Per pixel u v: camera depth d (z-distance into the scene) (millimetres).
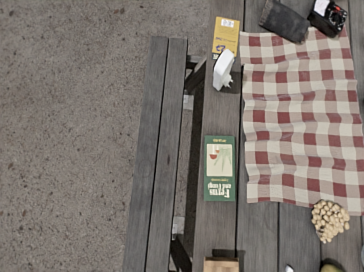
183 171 1261
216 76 479
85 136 1284
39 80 1337
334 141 550
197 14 1442
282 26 568
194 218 1218
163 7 1445
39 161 1252
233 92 567
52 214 1204
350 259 503
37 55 1365
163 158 839
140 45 1394
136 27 1415
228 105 561
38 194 1221
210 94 565
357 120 553
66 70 1353
